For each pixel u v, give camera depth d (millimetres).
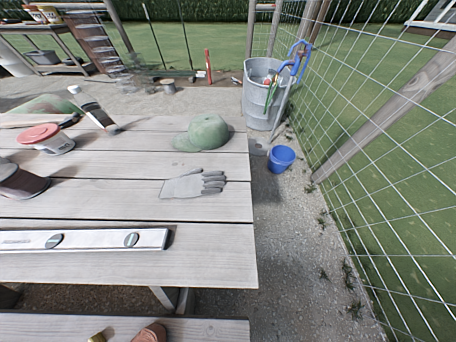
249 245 331
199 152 546
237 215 378
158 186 436
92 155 522
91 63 3161
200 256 316
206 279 290
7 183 359
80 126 645
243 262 309
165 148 549
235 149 547
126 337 429
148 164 495
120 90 2476
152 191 425
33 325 444
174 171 475
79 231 330
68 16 2259
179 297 515
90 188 431
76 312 479
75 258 313
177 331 437
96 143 567
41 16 2511
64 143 515
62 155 522
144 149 545
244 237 342
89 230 331
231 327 443
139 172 471
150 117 698
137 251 322
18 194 390
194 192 408
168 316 465
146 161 504
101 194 417
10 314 460
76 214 378
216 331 438
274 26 2541
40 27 2418
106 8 2607
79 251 304
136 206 393
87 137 592
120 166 488
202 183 429
